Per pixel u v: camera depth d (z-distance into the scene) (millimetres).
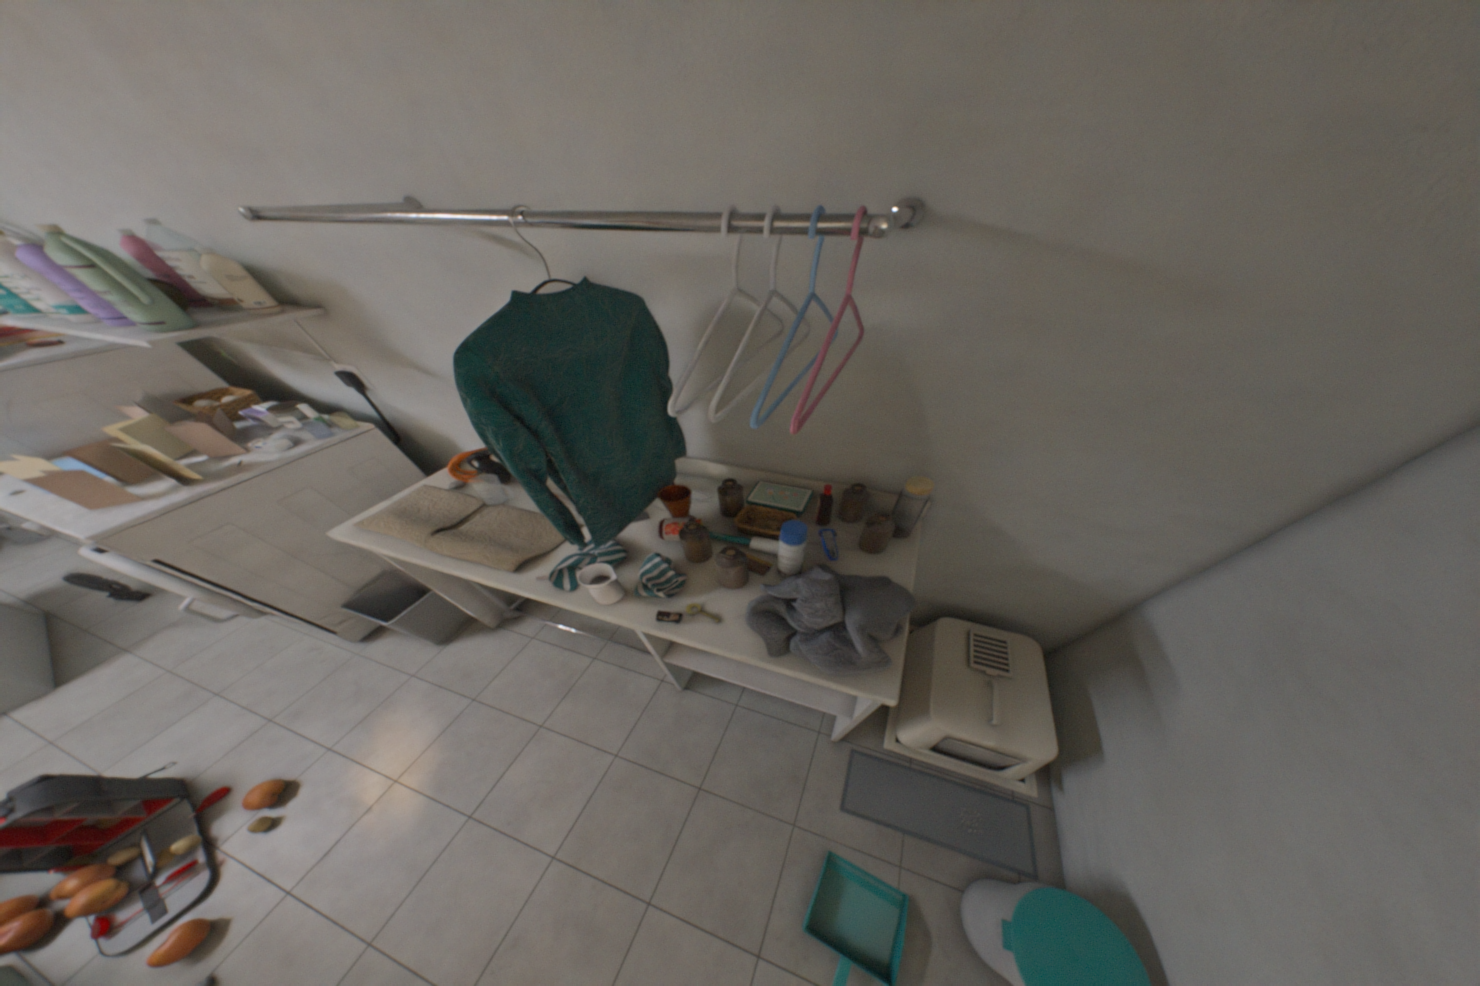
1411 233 490
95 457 1112
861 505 1059
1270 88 441
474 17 596
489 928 1039
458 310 1070
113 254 919
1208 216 530
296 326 1346
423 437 1707
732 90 573
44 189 1194
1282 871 669
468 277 974
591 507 832
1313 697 704
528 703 1492
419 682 1557
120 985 966
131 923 1034
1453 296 520
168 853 1122
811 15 499
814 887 1098
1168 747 937
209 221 1091
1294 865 657
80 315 1071
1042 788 1277
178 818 1207
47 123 996
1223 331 618
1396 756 587
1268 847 698
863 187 614
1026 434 853
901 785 1281
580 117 653
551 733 1410
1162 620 1069
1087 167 528
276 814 1229
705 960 995
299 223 1002
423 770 1321
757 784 1288
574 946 1014
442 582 1451
